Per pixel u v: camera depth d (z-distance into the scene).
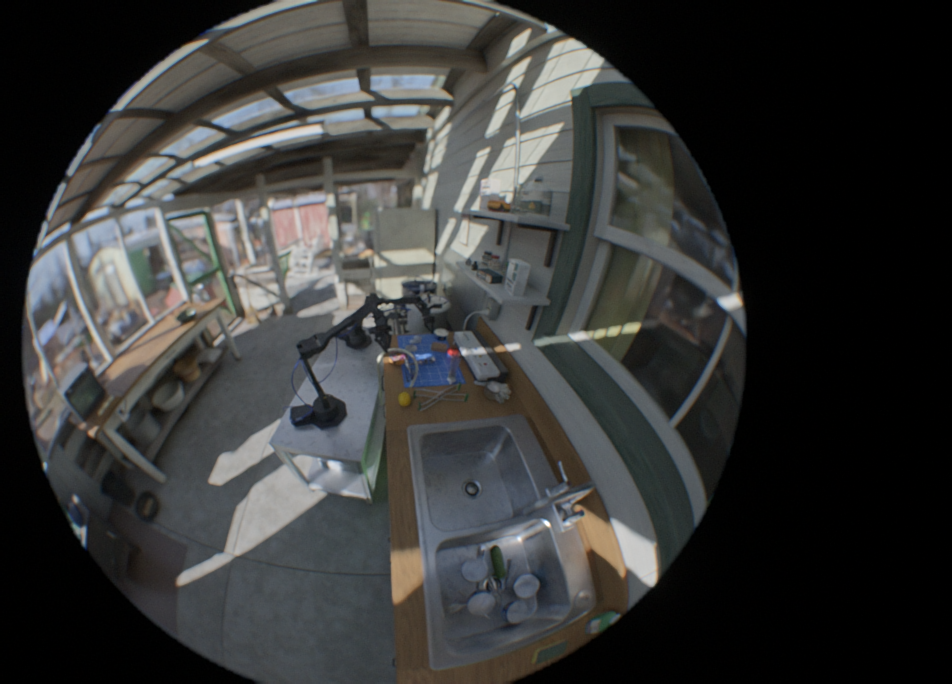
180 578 0.651
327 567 0.962
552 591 0.326
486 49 0.473
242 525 1.119
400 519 0.554
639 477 0.295
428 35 0.425
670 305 1.718
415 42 0.498
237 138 1.119
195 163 1.179
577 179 0.448
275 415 1.955
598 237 0.498
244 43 0.273
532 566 0.463
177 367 1.995
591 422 0.519
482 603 0.381
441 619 0.306
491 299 1.097
